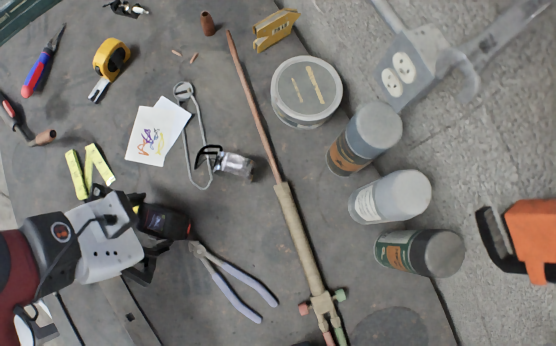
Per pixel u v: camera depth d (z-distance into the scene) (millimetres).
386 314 545
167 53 611
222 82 604
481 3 224
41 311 1297
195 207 565
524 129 248
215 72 607
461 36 272
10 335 239
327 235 565
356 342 536
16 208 549
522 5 147
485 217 273
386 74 355
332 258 559
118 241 394
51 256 270
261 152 585
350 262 559
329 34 550
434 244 369
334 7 482
